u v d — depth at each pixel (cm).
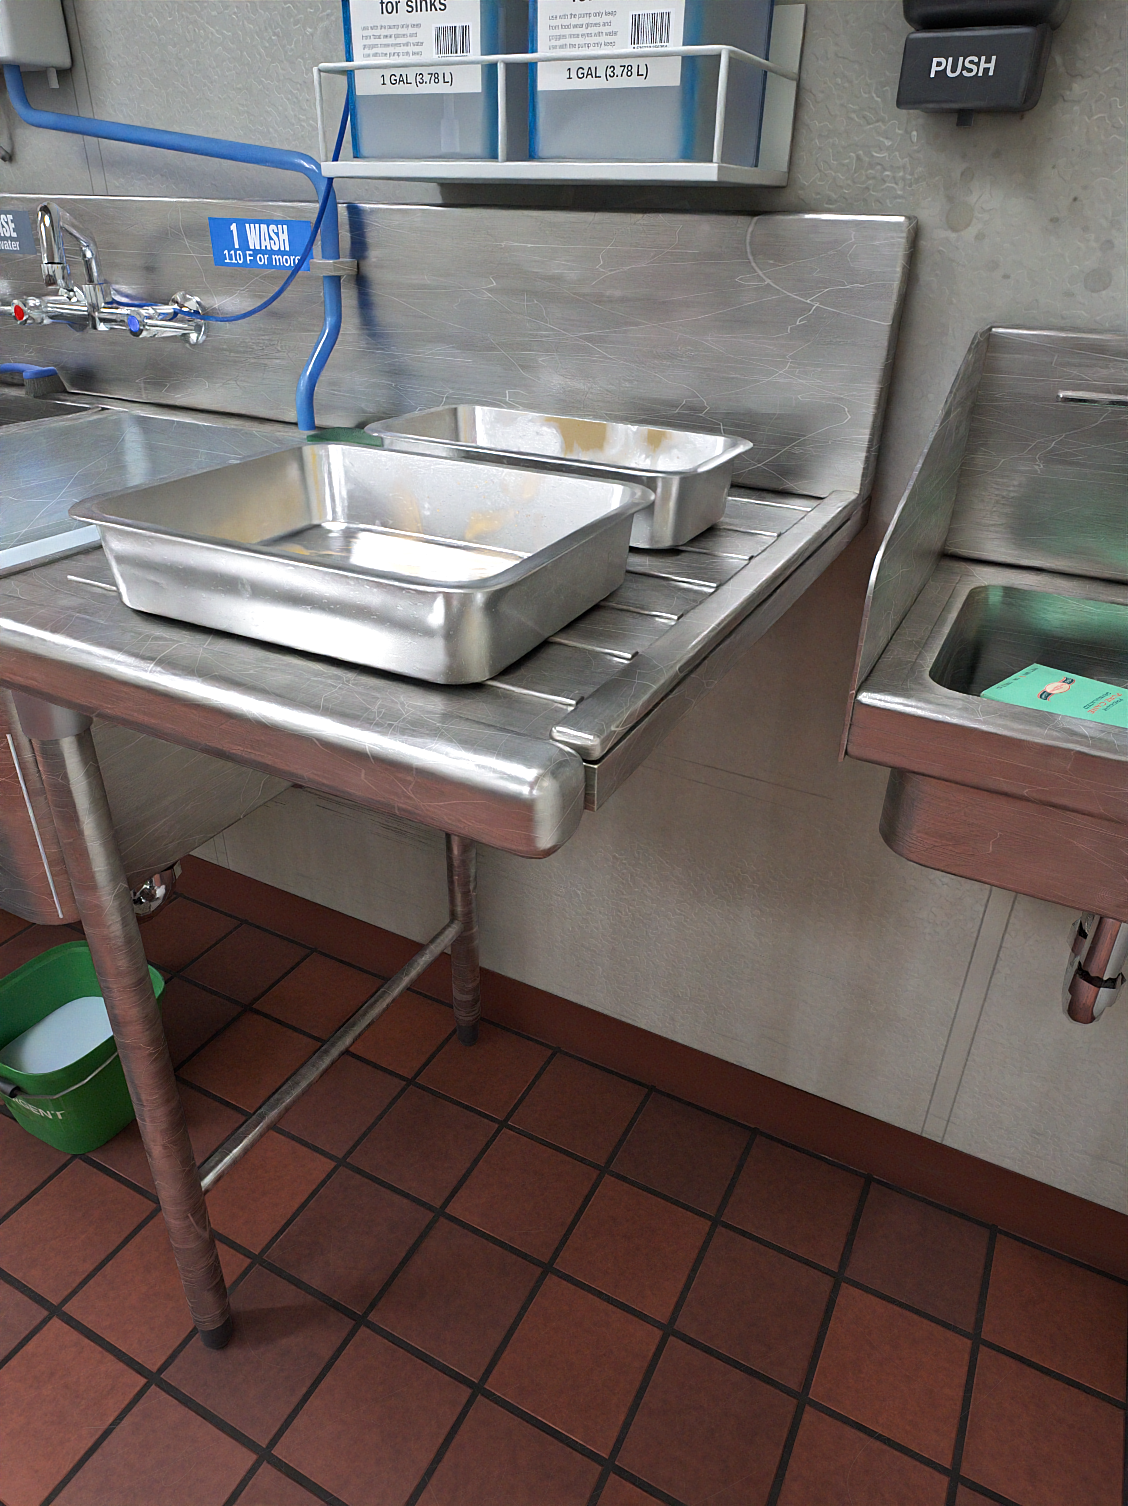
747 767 115.8
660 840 126.4
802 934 122.3
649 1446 103.5
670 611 66.8
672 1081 144.0
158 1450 102.2
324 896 164.7
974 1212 128.0
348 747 49.2
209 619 61.7
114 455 124.3
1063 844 65.8
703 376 94.3
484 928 149.4
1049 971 108.8
